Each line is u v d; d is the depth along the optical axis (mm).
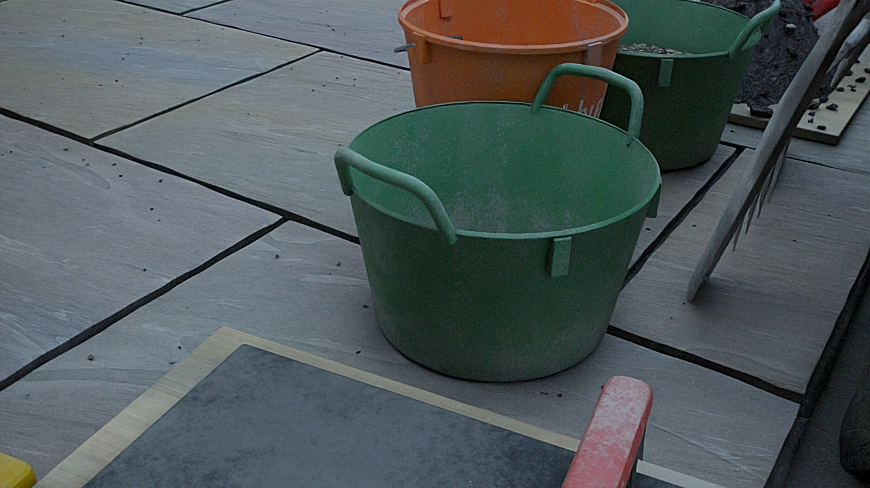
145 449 742
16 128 1493
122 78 1710
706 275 1090
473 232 780
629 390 688
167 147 1429
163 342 970
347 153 802
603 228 804
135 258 1122
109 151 1436
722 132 1387
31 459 814
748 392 905
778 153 1000
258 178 1334
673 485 712
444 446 748
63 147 1425
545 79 1042
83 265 1106
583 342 909
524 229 1112
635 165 962
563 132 1047
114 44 1896
